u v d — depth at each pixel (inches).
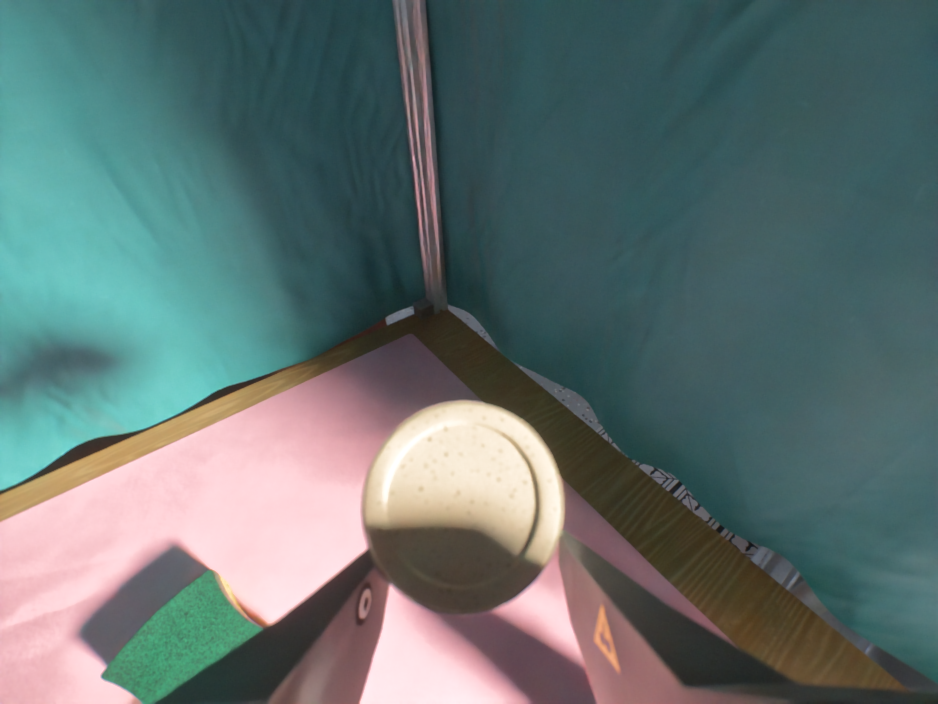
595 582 3.48
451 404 3.41
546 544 3.05
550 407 16.67
